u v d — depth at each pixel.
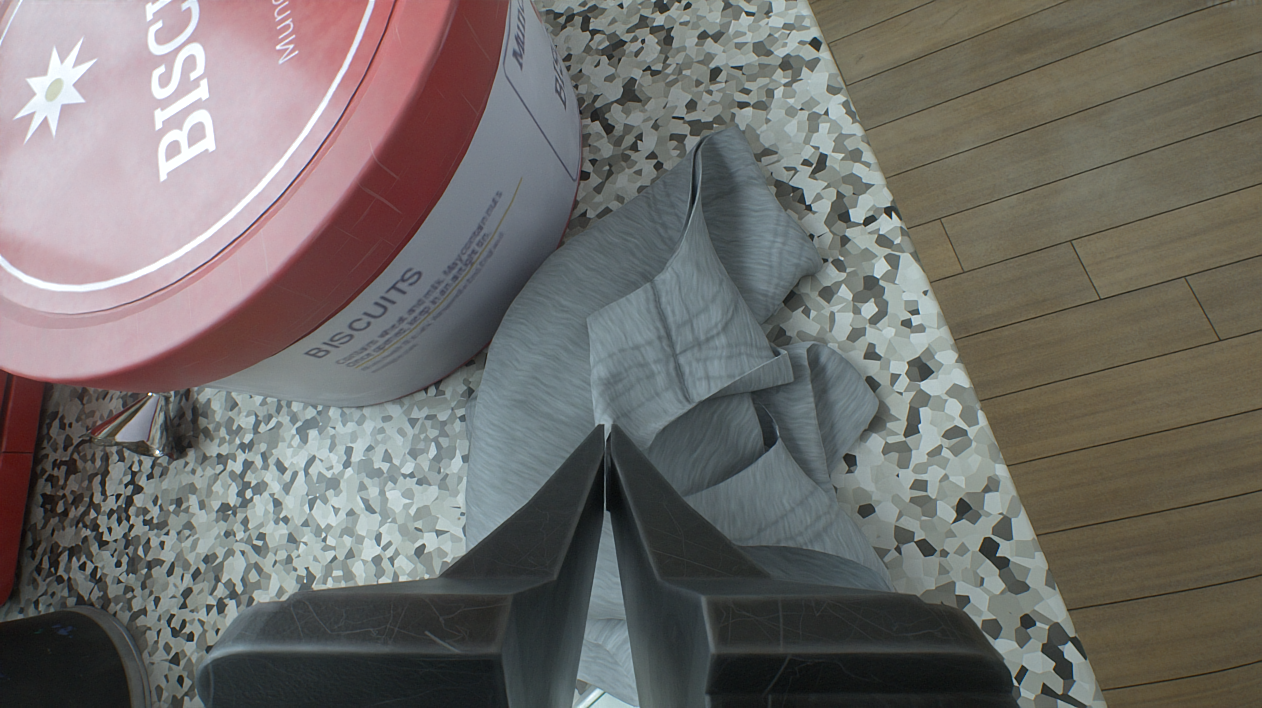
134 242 0.121
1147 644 0.795
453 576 0.070
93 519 0.231
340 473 0.199
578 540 0.085
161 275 0.116
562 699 0.081
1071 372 0.892
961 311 0.960
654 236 0.164
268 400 0.216
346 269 0.116
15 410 0.241
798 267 0.154
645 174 0.187
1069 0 1.014
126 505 0.227
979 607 0.135
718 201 0.166
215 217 0.115
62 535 0.235
